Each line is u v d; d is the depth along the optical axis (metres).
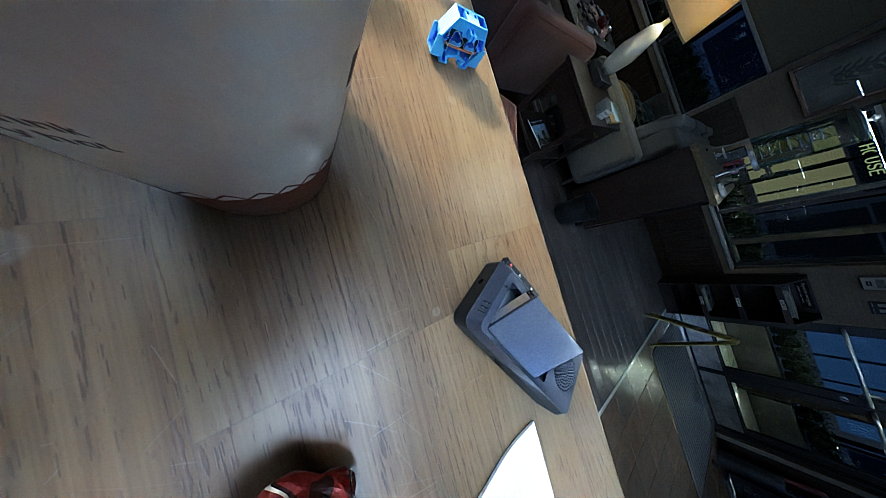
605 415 1.679
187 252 0.082
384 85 0.141
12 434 0.058
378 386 0.106
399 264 0.123
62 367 0.064
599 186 1.725
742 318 2.235
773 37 1.963
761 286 2.267
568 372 0.146
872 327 1.840
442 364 0.126
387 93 0.141
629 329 2.148
